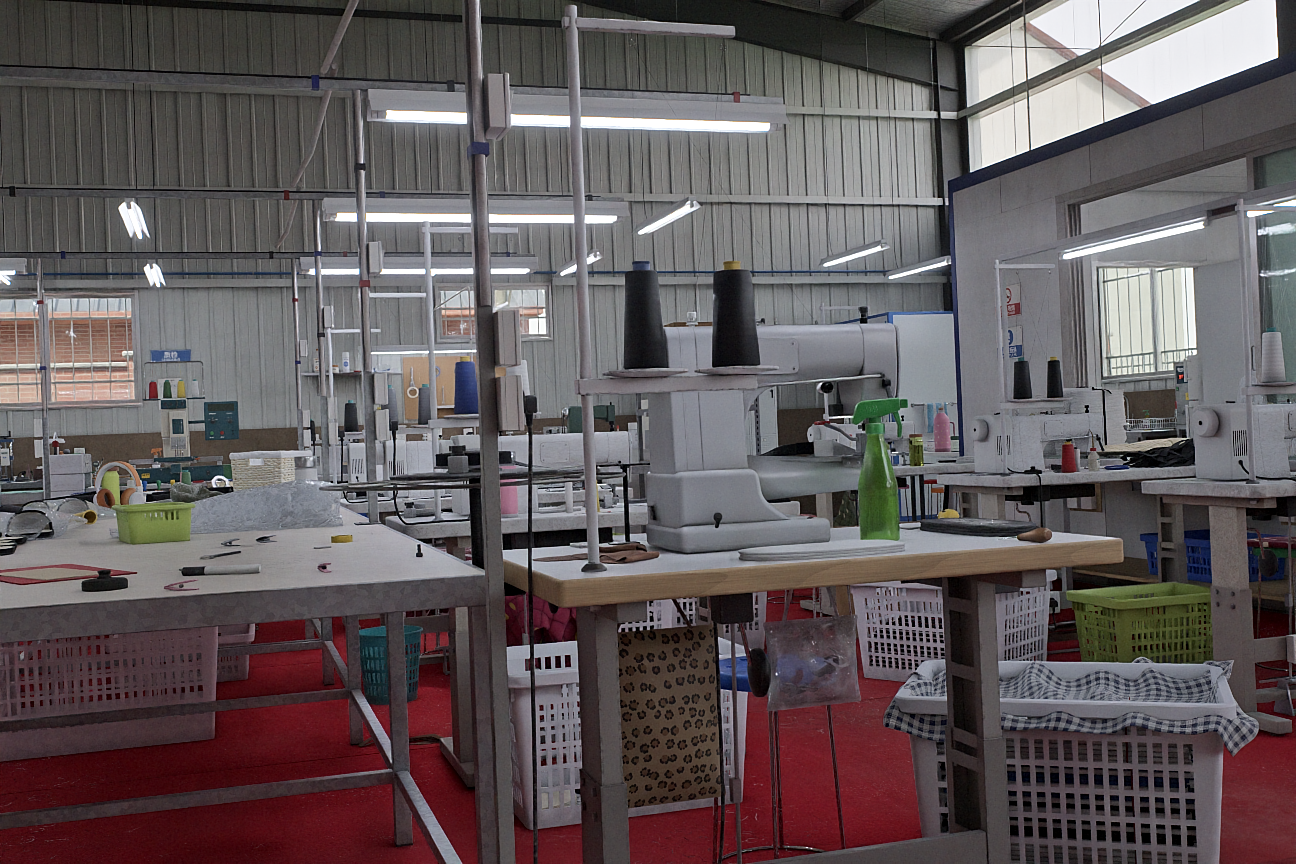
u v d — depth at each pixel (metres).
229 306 13.015
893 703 2.907
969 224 9.169
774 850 2.875
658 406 2.369
